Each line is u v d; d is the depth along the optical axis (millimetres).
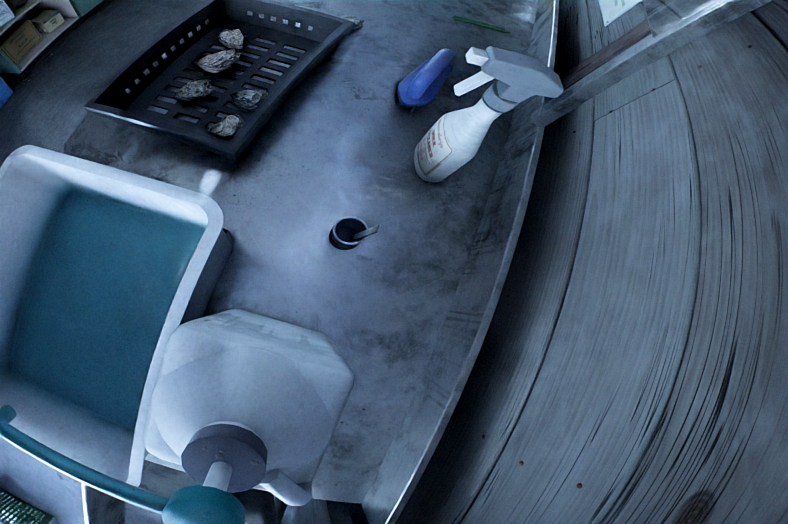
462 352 390
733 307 186
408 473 356
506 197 451
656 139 317
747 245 185
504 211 441
